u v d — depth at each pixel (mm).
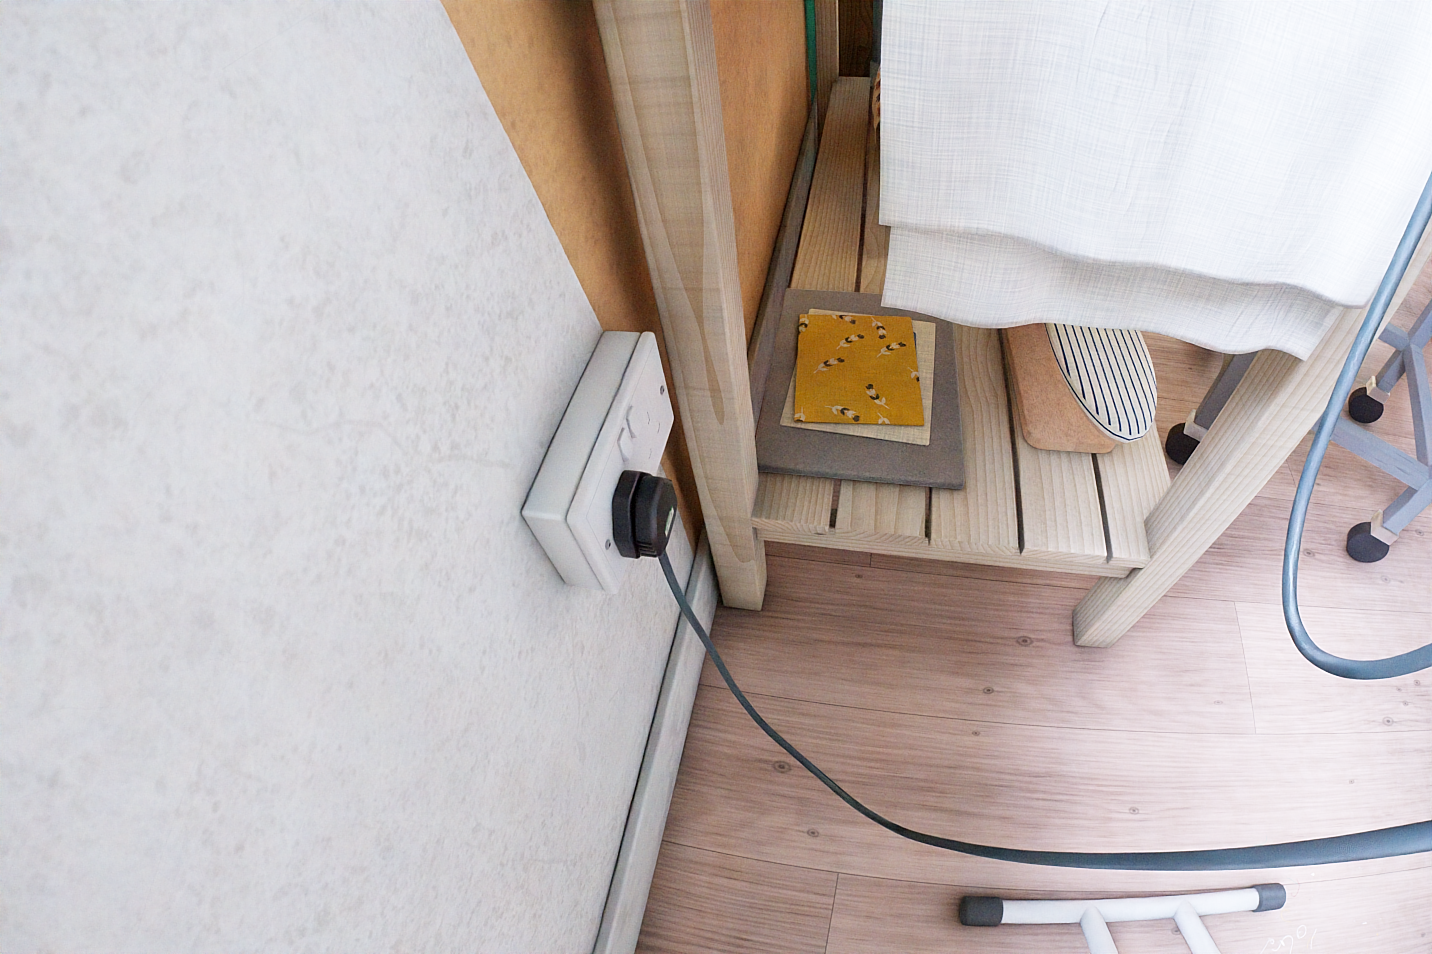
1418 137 153
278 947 156
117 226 104
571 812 421
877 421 665
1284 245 217
